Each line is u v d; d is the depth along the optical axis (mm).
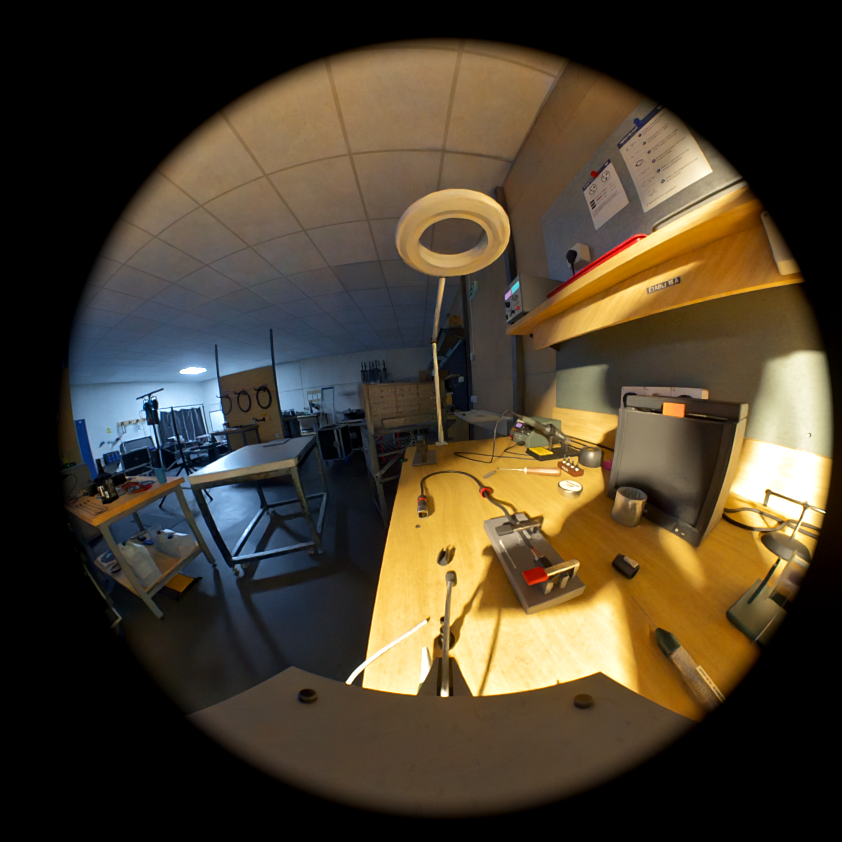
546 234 651
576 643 106
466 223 1340
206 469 853
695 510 153
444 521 303
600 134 243
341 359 5738
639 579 142
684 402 176
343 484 2354
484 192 1003
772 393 122
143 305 858
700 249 128
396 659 112
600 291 348
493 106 373
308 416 5303
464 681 58
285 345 3929
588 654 94
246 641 495
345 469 2886
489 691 85
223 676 293
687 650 57
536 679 87
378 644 124
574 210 468
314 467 3022
